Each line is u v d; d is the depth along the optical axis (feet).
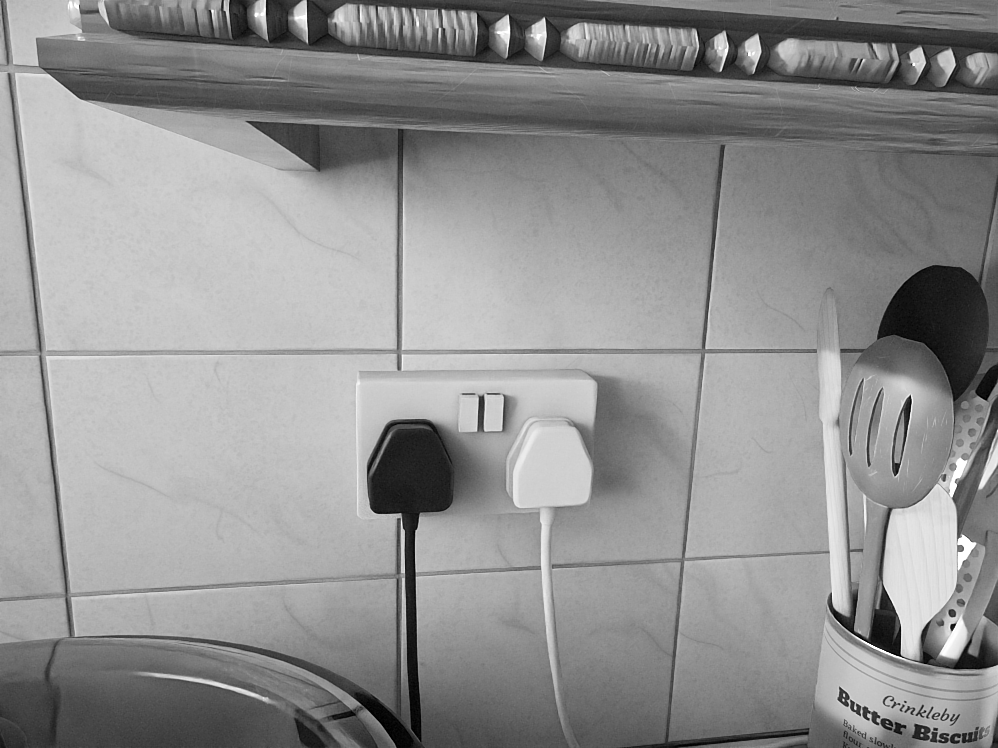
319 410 1.532
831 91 0.451
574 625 1.756
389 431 1.412
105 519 1.506
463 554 1.664
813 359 1.708
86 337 1.422
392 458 1.384
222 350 1.474
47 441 1.453
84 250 1.387
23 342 1.403
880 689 1.467
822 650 1.625
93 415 1.457
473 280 1.527
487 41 0.422
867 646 1.475
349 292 1.488
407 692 1.717
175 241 1.411
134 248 1.401
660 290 1.603
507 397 1.478
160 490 1.512
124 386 1.454
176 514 1.529
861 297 1.693
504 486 1.520
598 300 1.584
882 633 1.686
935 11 0.455
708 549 1.773
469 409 1.449
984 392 1.522
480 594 1.694
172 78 0.389
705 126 0.452
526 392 1.483
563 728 1.666
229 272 1.440
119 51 0.380
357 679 1.687
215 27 0.392
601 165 1.520
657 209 1.561
